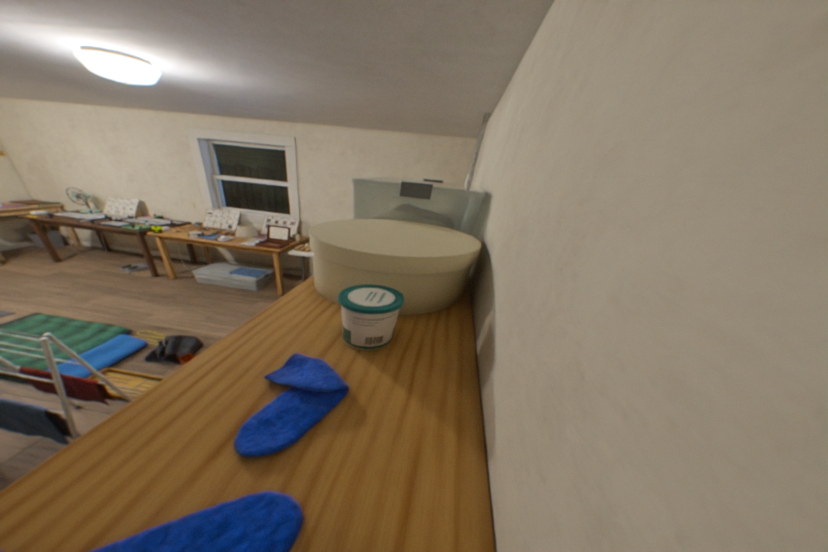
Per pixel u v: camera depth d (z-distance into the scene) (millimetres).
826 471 68
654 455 114
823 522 67
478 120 1848
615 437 137
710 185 118
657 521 107
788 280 85
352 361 441
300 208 3410
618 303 158
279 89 1536
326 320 547
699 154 127
